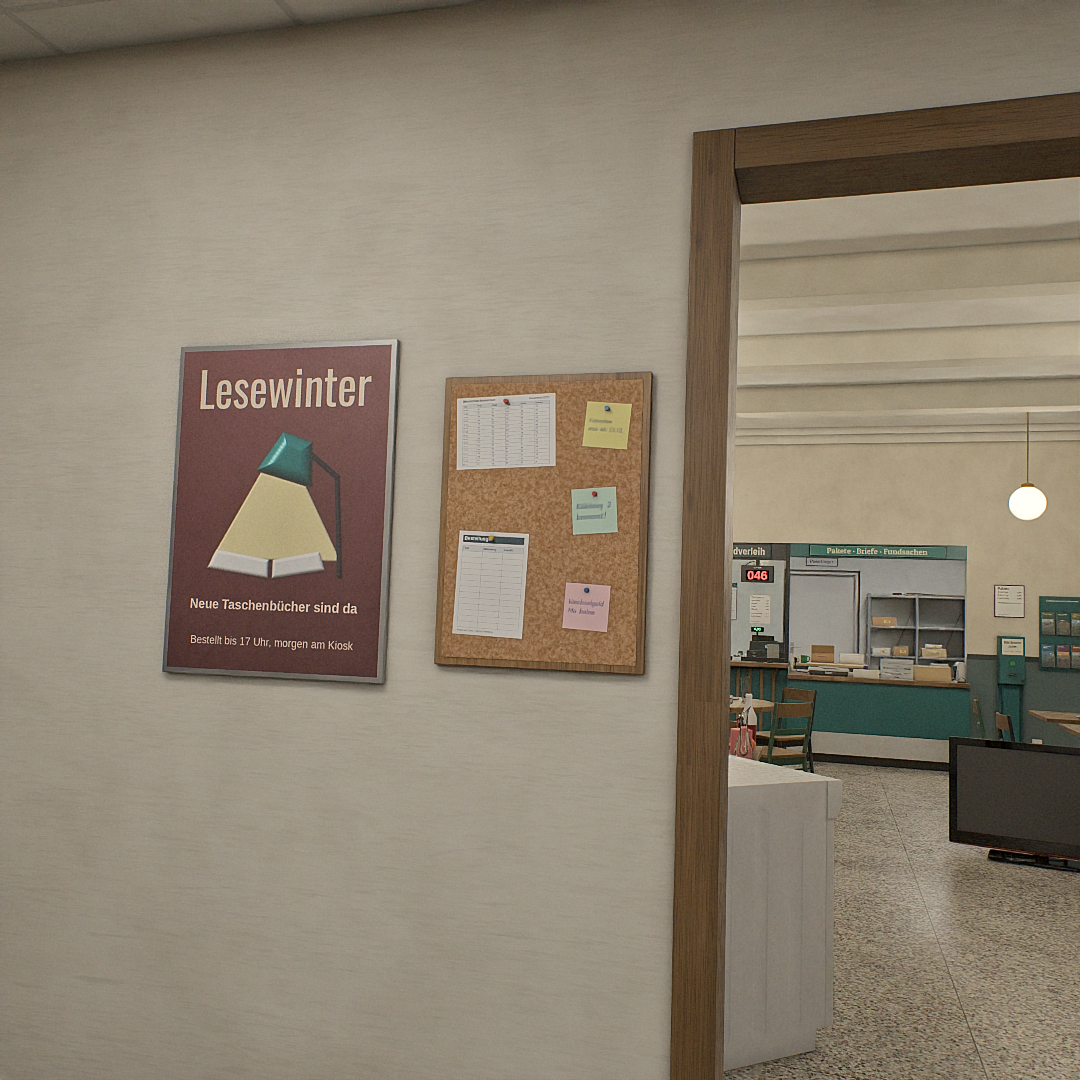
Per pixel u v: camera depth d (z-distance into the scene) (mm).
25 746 2327
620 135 2053
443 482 2084
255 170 2277
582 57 2087
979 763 6362
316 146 2239
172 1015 2176
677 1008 1883
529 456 2036
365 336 2174
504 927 1997
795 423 10327
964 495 10156
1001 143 1844
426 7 2185
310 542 2155
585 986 1946
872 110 1923
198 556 2225
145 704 2252
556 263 2070
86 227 2387
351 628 2114
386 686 2101
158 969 2194
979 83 1876
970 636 10046
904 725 9909
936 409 8387
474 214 2126
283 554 2170
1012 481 10048
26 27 2333
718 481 1934
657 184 2025
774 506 10643
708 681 1911
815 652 12531
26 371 2403
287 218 2246
